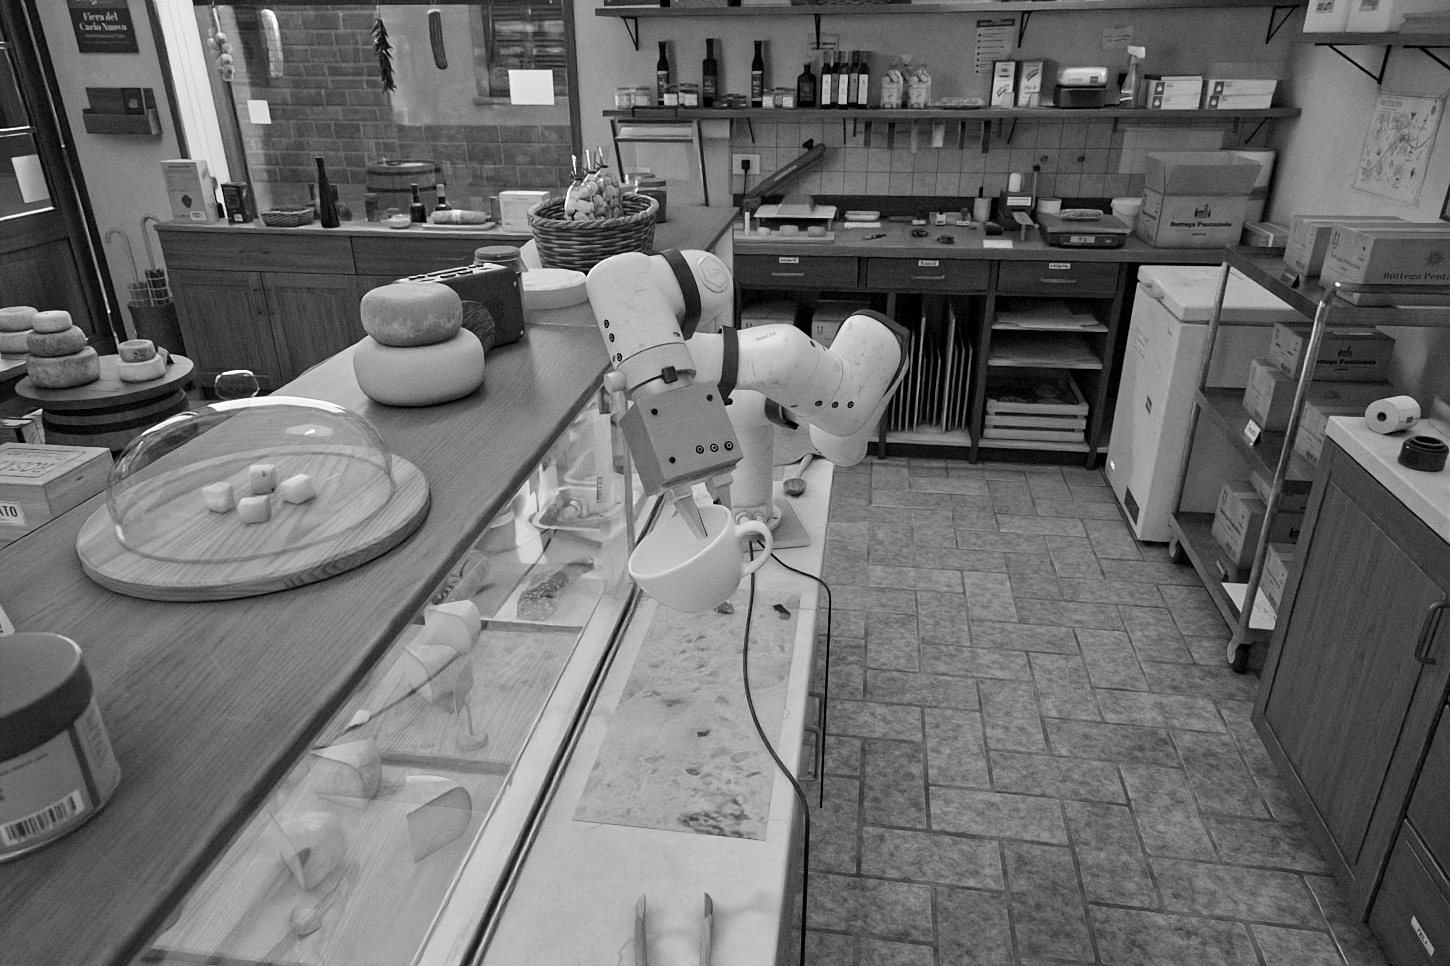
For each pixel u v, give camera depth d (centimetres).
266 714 56.2
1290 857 218.4
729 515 91.0
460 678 122.2
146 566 68.8
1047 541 353.5
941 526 364.7
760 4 394.6
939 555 344.4
